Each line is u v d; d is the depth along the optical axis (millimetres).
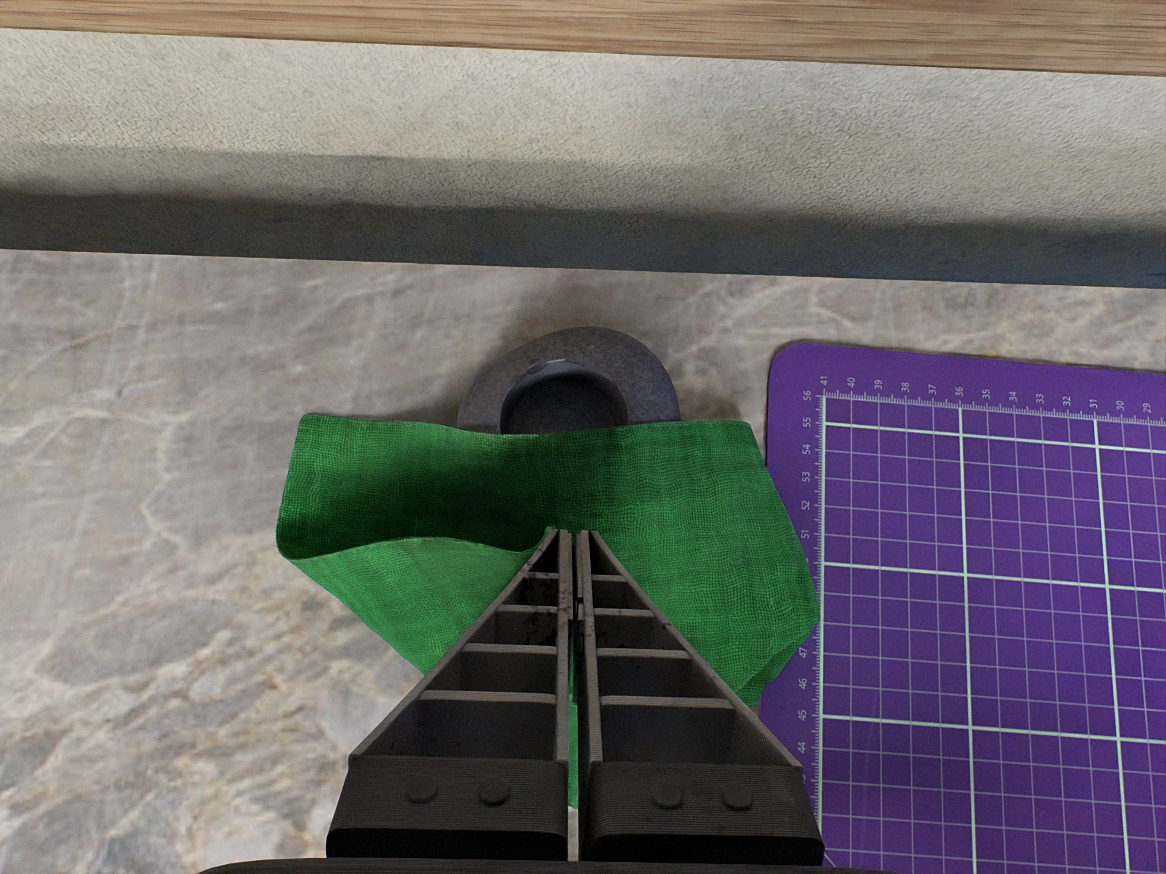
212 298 287
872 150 354
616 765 114
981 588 270
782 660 258
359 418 279
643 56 298
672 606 250
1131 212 404
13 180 391
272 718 255
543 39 259
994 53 262
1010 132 340
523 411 265
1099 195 388
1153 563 275
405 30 256
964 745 258
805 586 255
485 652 139
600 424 265
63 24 256
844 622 266
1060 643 267
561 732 120
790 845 106
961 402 286
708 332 292
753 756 125
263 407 278
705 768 114
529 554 199
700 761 133
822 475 277
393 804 105
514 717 128
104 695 254
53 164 376
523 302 291
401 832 102
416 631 245
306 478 271
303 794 250
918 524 275
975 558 273
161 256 290
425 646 246
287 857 246
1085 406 287
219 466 273
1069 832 253
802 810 109
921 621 267
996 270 472
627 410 246
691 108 327
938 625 267
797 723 258
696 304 294
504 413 254
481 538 260
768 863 107
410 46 295
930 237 433
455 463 255
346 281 291
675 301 294
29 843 244
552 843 104
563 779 112
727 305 294
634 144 353
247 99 326
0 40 295
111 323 283
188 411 277
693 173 375
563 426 264
